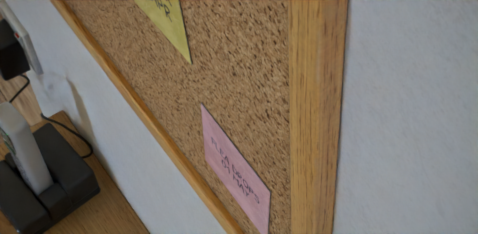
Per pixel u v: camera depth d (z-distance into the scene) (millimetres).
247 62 458
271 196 544
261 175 539
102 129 1031
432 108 335
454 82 312
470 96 308
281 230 563
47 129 1153
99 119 1013
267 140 495
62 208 1117
